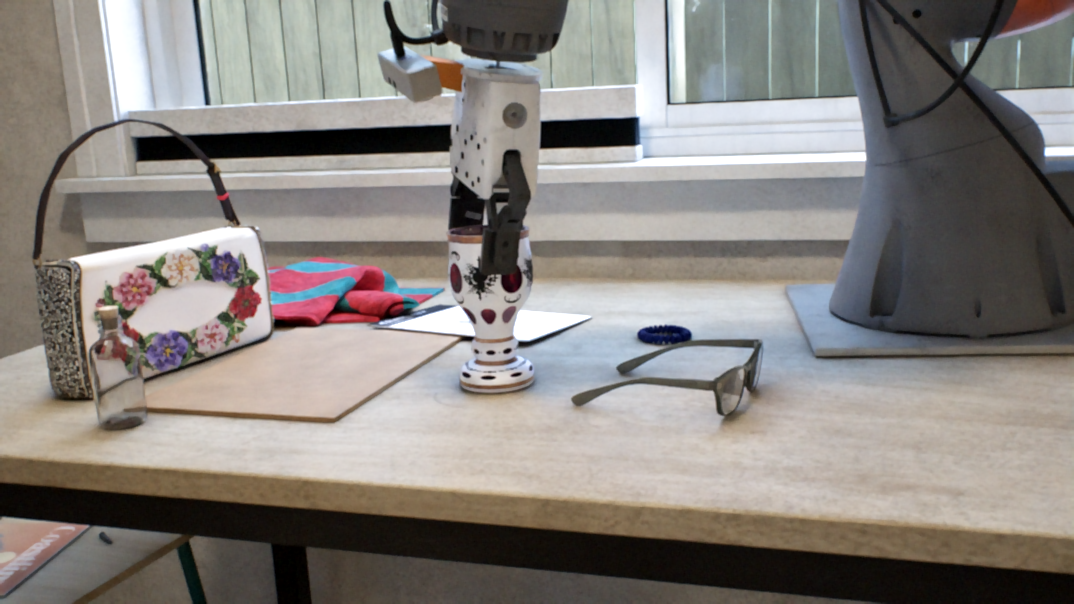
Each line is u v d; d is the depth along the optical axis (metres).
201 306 1.068
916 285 1.010
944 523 0.613
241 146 1.648
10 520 1.470
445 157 1.537
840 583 0.678
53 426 0.888
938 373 0.909
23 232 1.791
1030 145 0.999
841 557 0.674
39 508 0.875
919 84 1.000
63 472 0.806
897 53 1.004
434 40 0.841
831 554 0.676
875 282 1.045
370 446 0.797
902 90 1.007
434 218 1.536
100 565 1.312
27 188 1.768
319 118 1.583
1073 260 1.022
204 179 1.607
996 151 0.986
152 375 1.021
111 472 0.791
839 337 1.013
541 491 0.693
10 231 1.799
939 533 0.611
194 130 1.654
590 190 1.455
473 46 0.819
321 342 1.120
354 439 0.815
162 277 1.020
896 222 1.030
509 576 1.648
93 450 0.821
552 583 1.628
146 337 1.006
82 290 0.942
